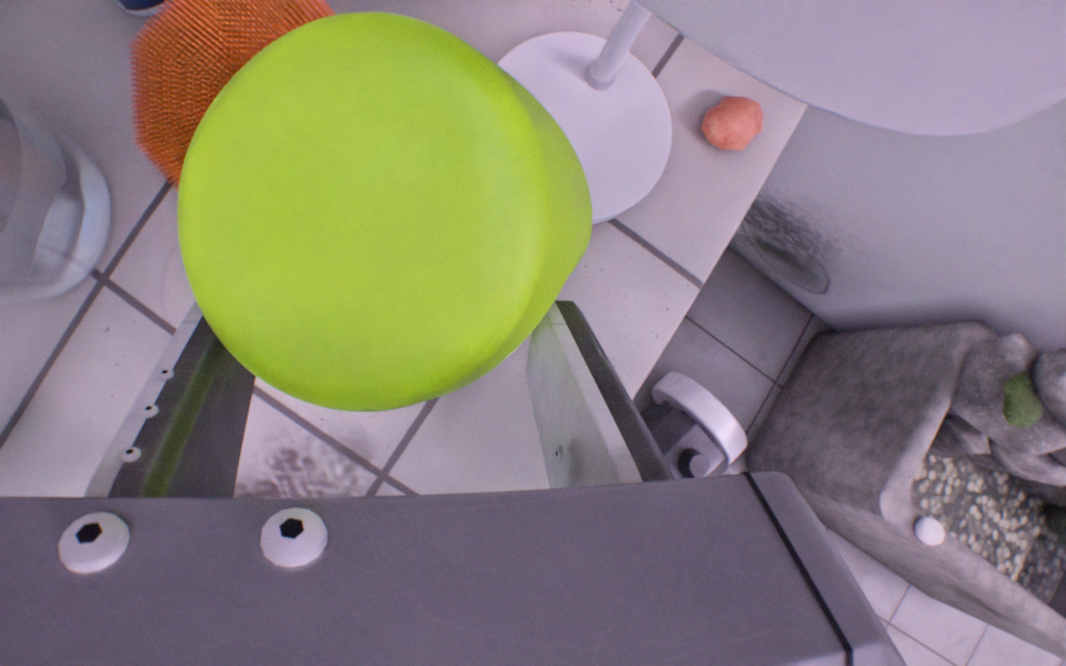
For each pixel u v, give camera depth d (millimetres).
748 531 58
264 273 86
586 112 334
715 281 1195
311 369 87
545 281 89
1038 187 580
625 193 336
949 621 1263
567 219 95
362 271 84
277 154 84
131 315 308
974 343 811
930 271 840
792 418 1107
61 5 307
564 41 334
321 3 280
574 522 56
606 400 91
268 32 278
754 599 51
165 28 268
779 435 1113
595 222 345
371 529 52
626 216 355
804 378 1152
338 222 84
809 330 1226
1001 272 735
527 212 80
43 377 298
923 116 53
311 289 86
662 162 340
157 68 281
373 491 326
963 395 802
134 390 307
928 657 1250
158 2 303
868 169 738
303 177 84
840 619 50
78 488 299
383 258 84
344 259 85
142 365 308
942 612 1260
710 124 348
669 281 357
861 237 883
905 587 1245
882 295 990
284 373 87
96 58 309
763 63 51
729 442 982
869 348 1010
